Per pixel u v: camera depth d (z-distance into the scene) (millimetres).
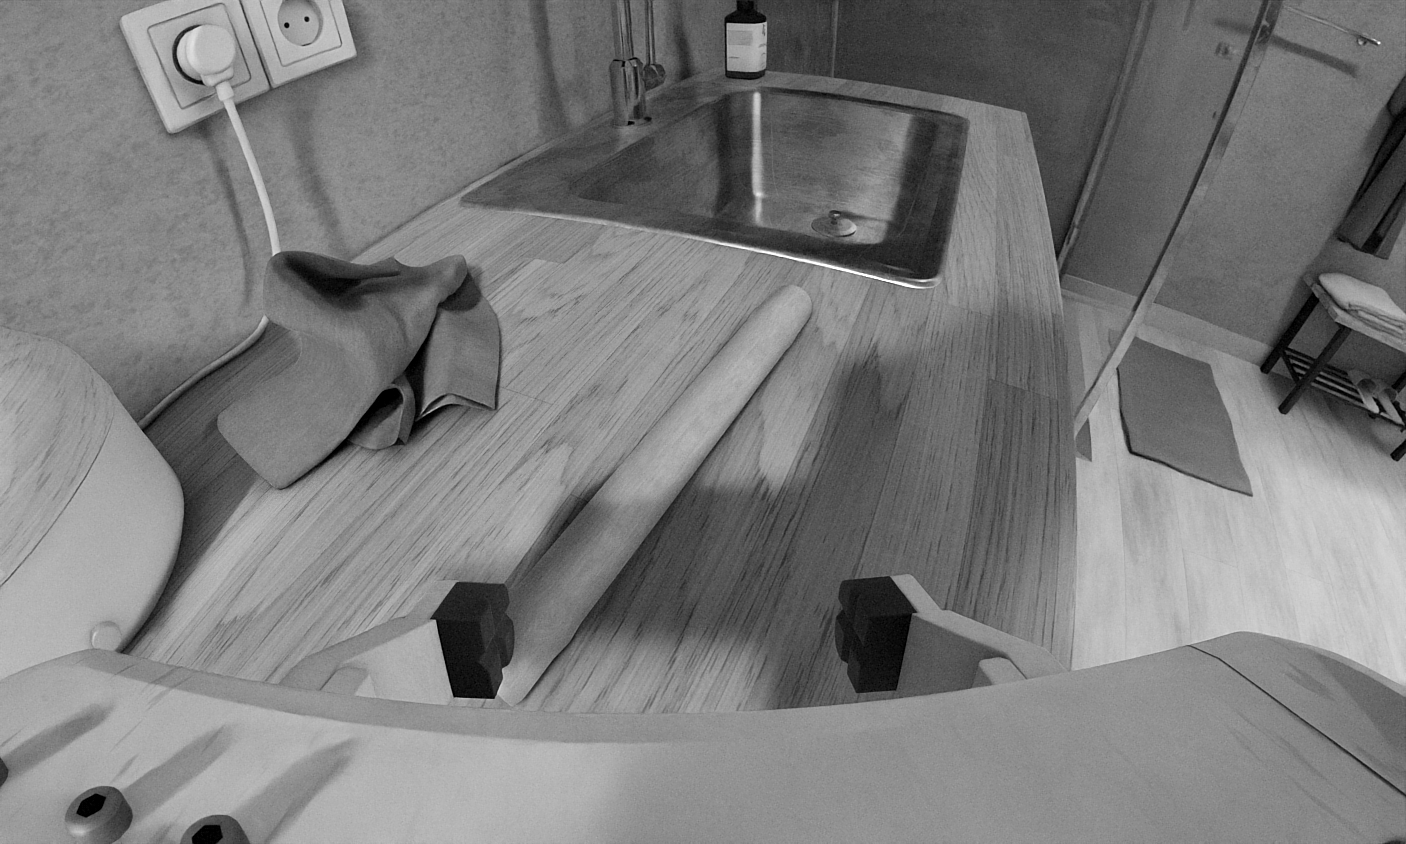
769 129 770
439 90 448
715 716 57
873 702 59
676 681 182
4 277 188
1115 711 50
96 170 220
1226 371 1630
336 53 334
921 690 90
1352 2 785
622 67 555
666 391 282
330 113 360
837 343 306
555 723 55
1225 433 1404
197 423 285
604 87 670
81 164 210
